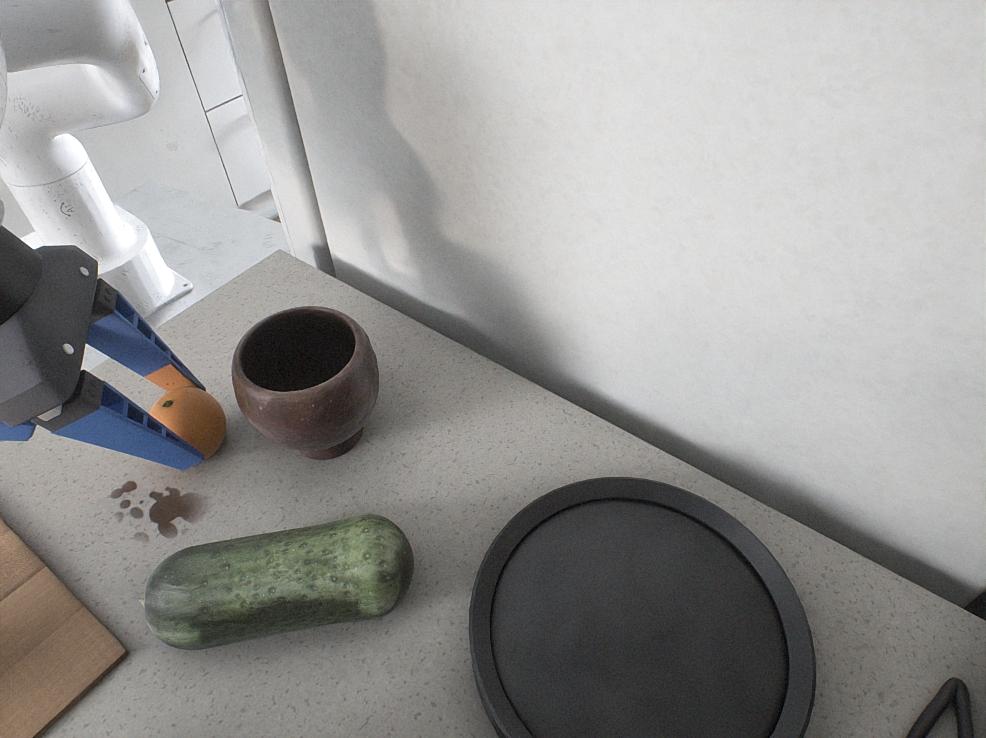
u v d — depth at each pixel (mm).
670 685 333
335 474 441
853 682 348
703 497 425
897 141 277
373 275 596
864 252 314
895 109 270
